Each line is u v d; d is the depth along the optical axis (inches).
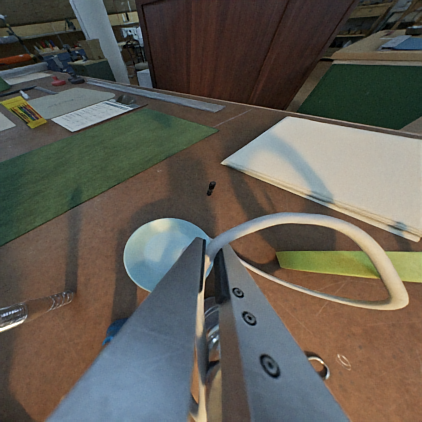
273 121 14.67
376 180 8.59
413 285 5.76
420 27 31.58
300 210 8.26
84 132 16.97
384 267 2.59
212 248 2.44
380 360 4.69
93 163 12.87
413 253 2.88
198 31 17.19
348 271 3.35
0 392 5.03
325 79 32.92
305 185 8.86
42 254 8.08
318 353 4.90
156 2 18.35
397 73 26.85
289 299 5.86
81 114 20.58
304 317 5.49
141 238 7.70
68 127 18.19
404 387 4.33
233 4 16.71
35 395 4.92
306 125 12.81
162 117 17.49
